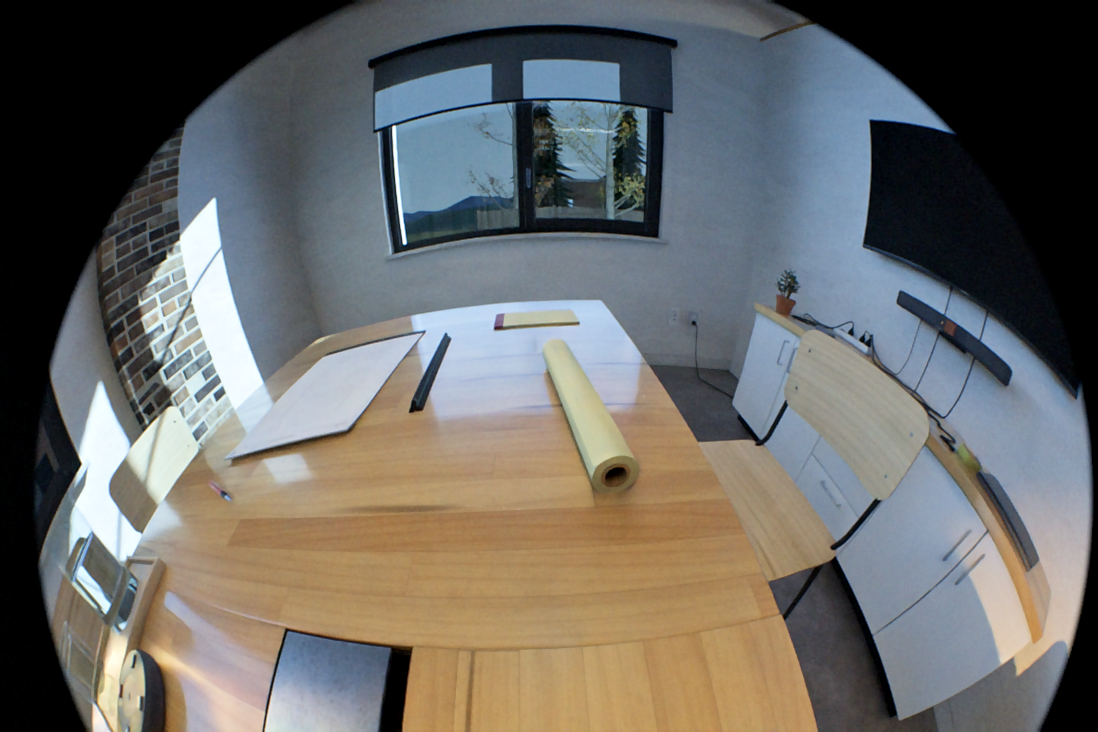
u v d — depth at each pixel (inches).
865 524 31.52
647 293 74.46
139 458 14.33
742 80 22.51
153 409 19.89
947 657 14.15
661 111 36.18
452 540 10.16
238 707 5.08
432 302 72.38
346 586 8.75
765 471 29.44
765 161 41.81
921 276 19.56
